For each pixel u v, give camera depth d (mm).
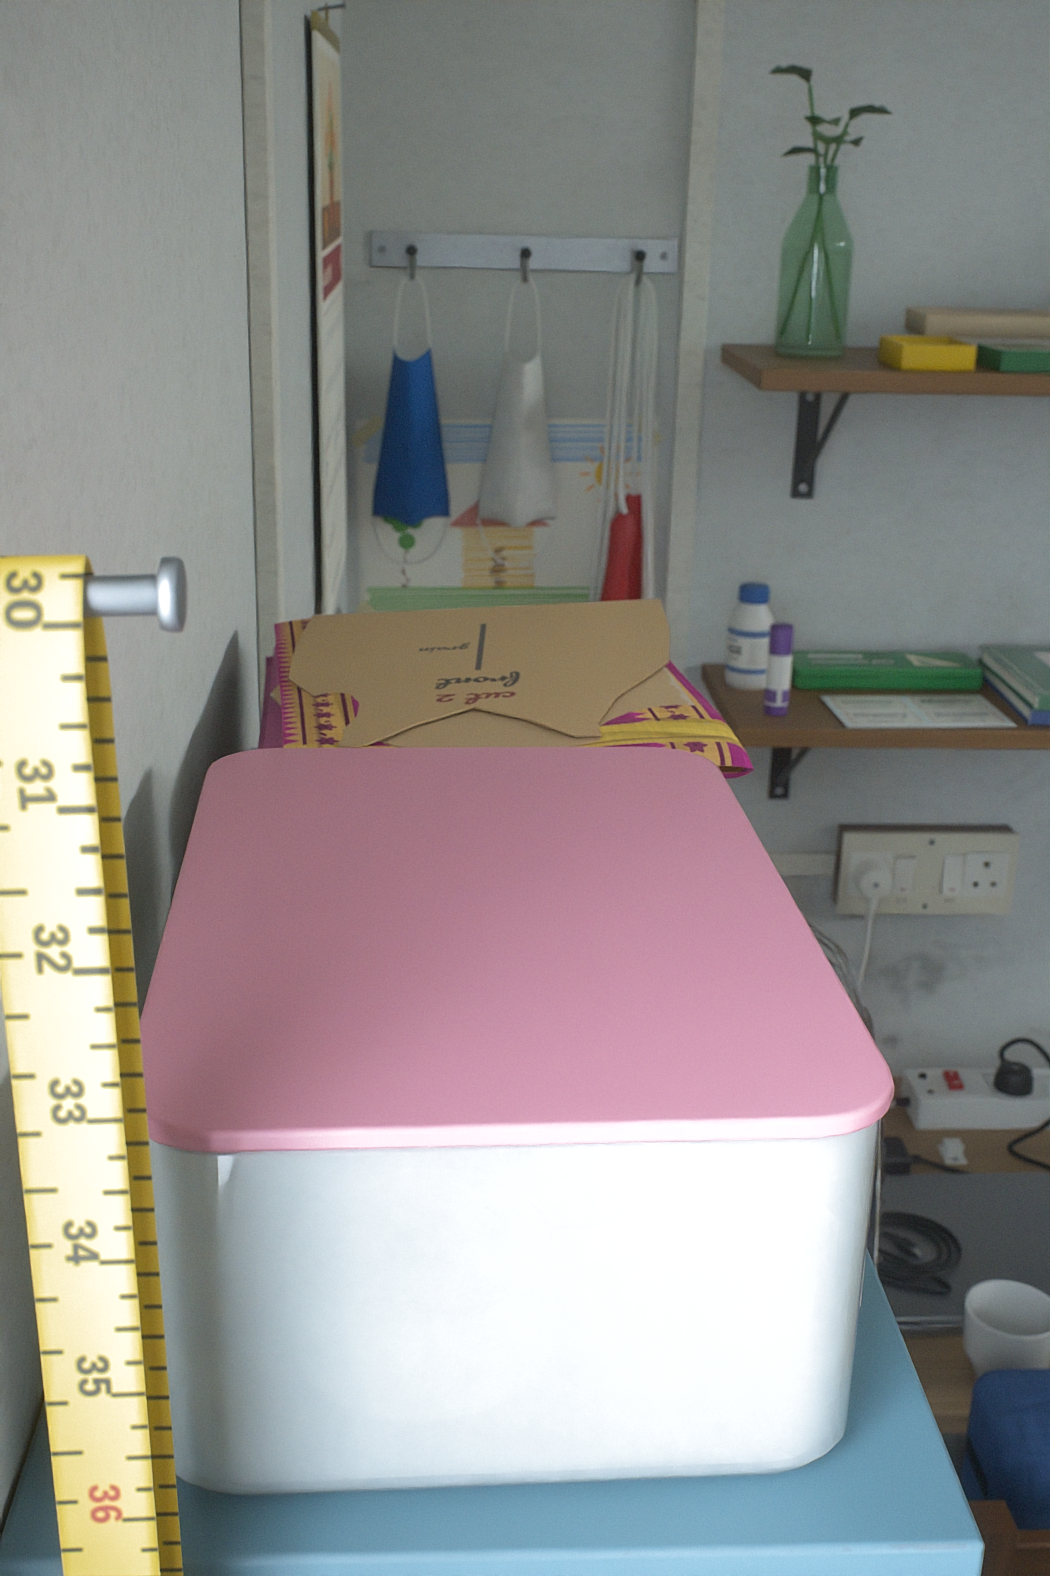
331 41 1271
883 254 1648
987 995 1924
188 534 610
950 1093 1819
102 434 451
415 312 1645
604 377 1674
